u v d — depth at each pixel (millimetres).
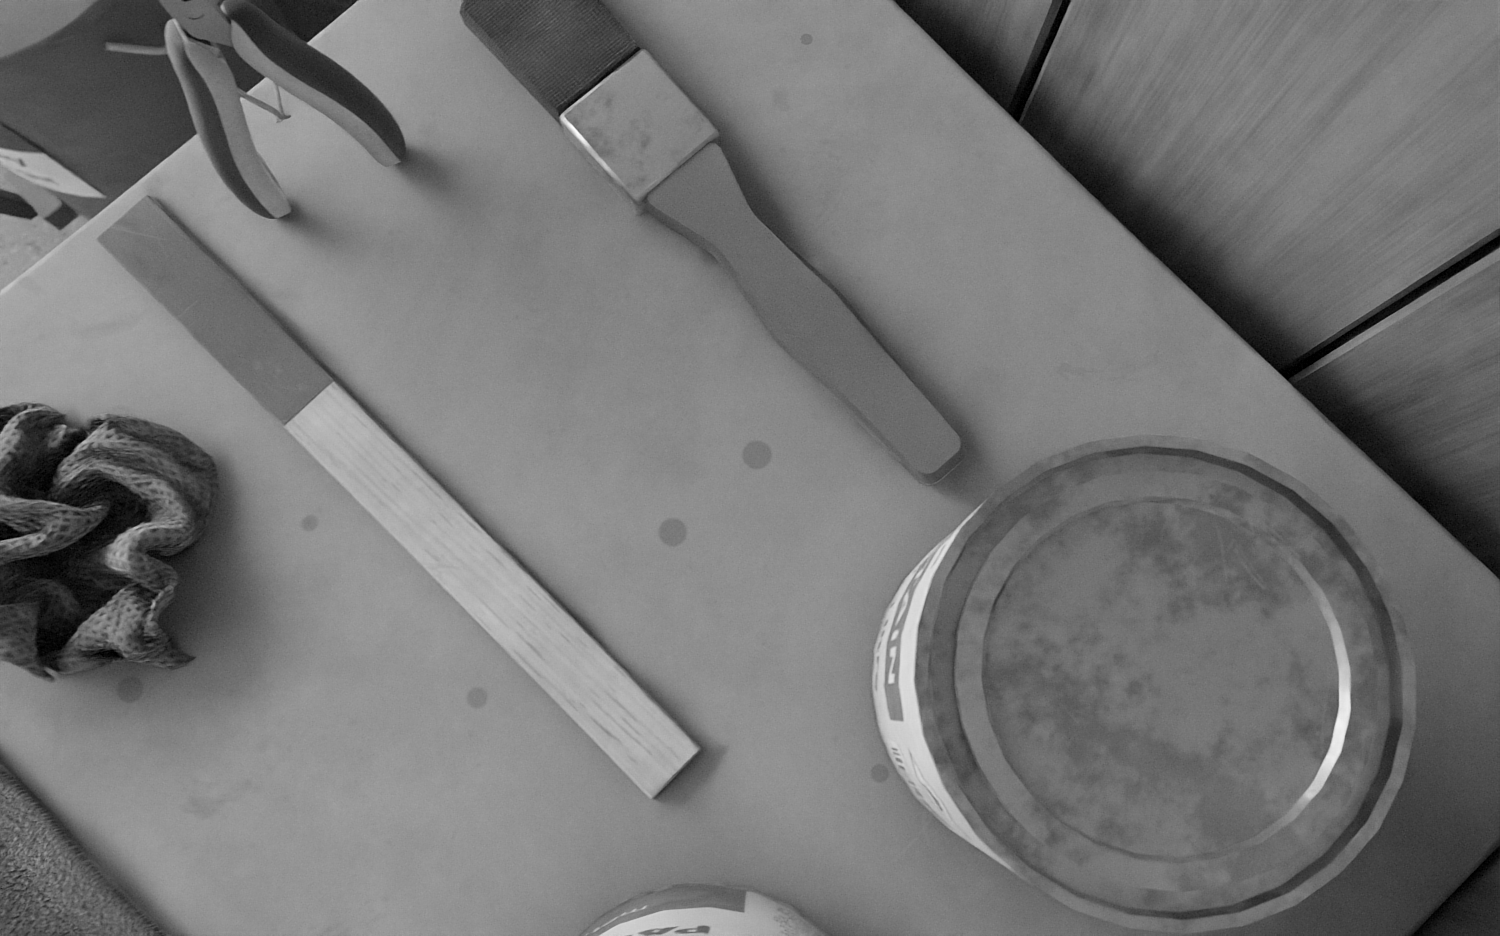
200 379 436
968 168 449
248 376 431
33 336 438
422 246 444
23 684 420
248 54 357
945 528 429
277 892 410
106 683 420
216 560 426
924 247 445
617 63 441
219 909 409
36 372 436
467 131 451
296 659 421
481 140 450
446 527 423
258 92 452
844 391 424
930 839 413
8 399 435
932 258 444
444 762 416
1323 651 301
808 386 437
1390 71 333
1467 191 343
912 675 306
